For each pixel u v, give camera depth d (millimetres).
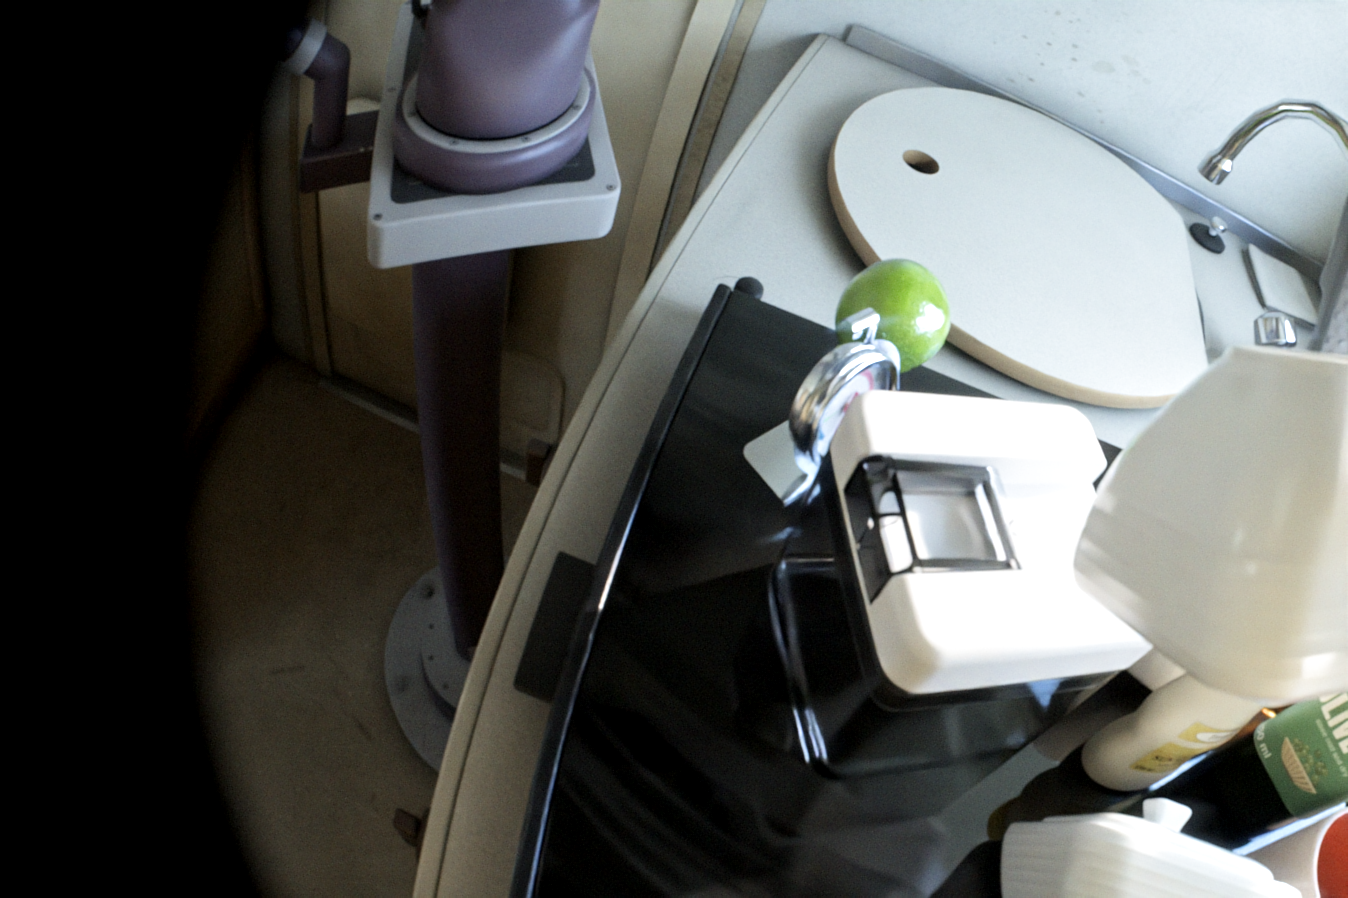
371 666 877
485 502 707
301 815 684
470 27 269
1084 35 781
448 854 250
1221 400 222
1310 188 920
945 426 313
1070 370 615
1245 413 211
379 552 966
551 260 934
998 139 754
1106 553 239
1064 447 342
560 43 308
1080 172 798
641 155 843
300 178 282
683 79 770
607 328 1030
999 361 589
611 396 421
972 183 687
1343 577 195
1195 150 885
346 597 893
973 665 270
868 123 659
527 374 1077
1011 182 720
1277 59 801
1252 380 217
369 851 740
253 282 788
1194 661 199
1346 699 377
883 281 420
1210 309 825
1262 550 192
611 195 377
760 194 576
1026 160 757
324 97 265
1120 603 230
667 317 471
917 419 308
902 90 719
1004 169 727
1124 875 278
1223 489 204
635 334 453
